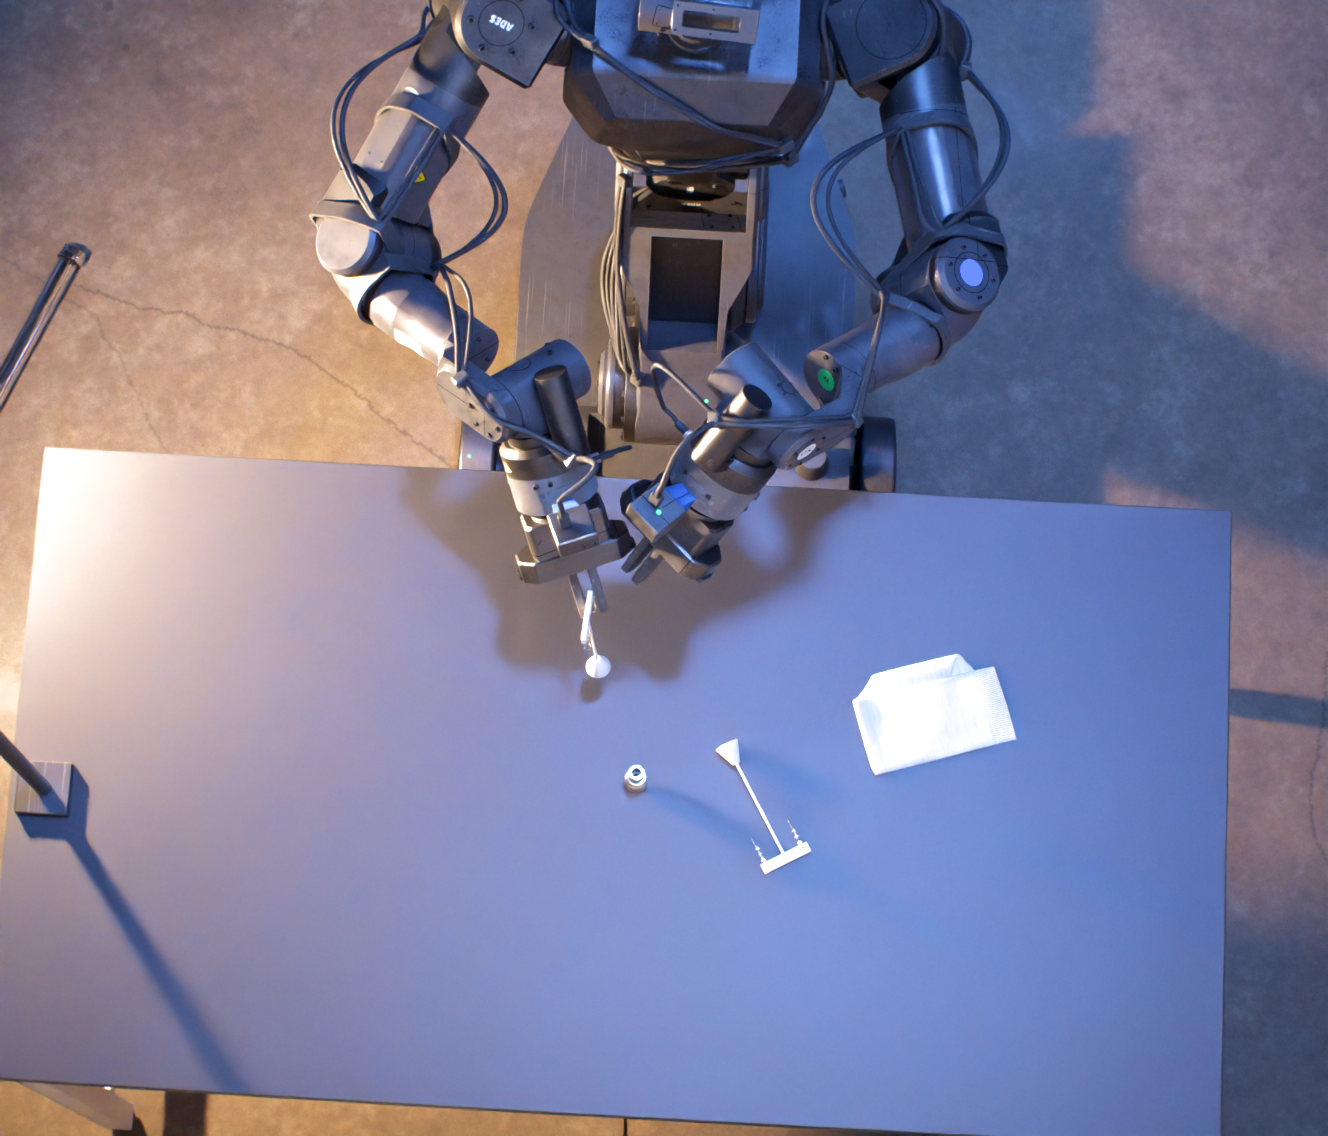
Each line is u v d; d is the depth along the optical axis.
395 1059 3.562
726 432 3.238
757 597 3.691
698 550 3.355
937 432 4.594
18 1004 3.576
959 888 3.610
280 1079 3.557
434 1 3.508
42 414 4.600
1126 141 4.703
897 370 3.347
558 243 4.484
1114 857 3.618
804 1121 3.546
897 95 3.420
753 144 3.515
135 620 3.684
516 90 4.721
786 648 3.677
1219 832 3.625
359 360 4.620
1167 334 4.631
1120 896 3.608
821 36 3.450
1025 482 4.577
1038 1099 3.552
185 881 3.611
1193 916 3.602
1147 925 3.600
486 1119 4.357
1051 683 3.667
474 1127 4.355
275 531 3.710
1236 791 4.468
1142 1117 3.547
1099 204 4.679
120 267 4.654
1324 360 4.622
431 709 3.659
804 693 3.664
